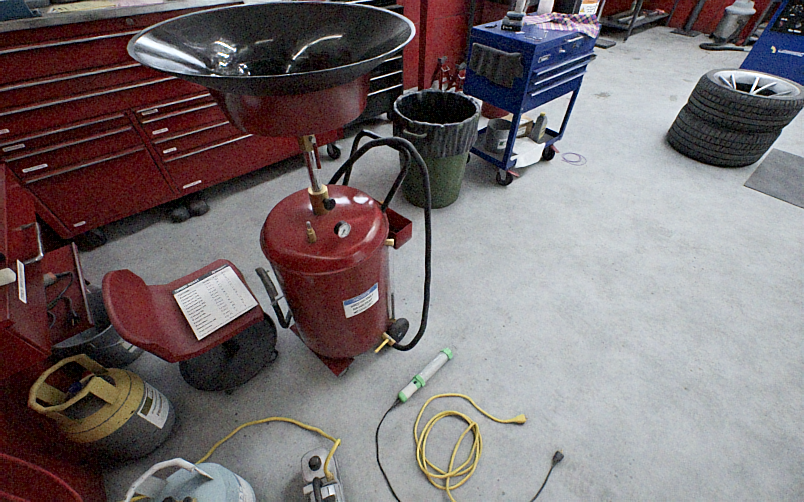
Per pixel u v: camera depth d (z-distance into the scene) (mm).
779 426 1375
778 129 2495
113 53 1576
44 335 798
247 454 1294
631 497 1208
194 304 1254
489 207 2347
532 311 1754
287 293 1150
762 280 1908
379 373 1518
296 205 1127
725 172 2672
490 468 1267
